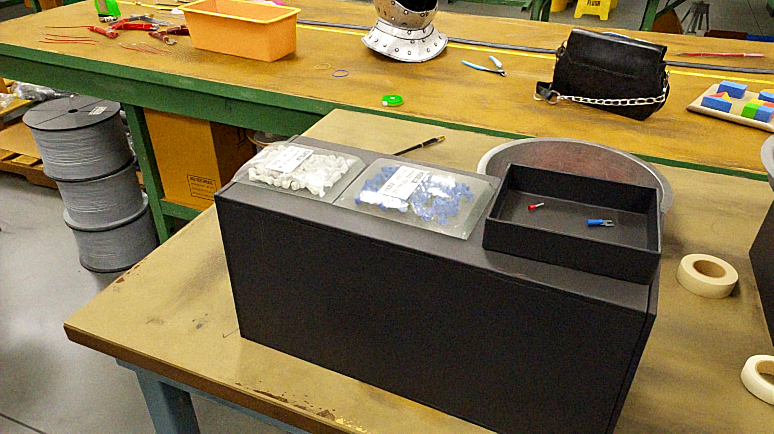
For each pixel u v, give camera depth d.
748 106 1.214
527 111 1.283
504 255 0.494
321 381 0.639
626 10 5.551
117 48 1.649
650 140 1.158
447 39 1.634
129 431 1.598
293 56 1.605
